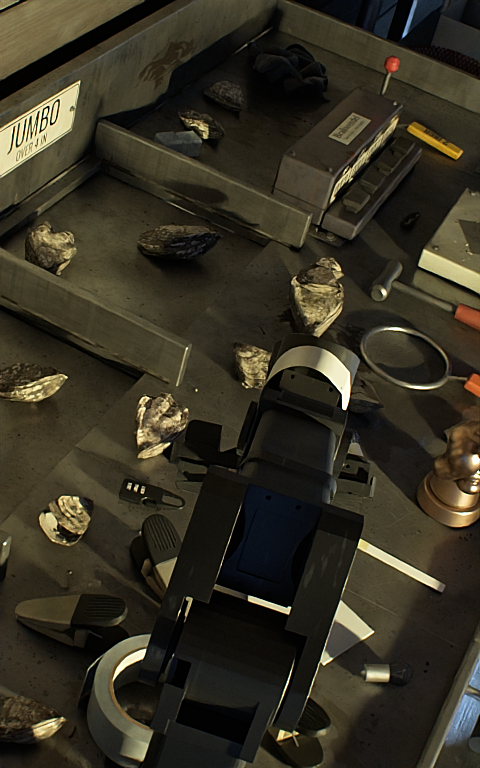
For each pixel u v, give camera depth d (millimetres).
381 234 1704
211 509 619
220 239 1636
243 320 1477
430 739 1025
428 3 3659
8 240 1533
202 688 606
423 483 1285
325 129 1732
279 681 601
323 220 1665
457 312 1560
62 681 1018
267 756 1000
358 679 1084
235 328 1461
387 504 1275
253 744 611
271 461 689
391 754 1025
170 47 1805
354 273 1610
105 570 1126
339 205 1682
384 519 1256
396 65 1837
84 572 1118
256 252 1630
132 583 1120
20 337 1389
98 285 1498
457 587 1200
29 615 1046
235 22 2015
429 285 1627
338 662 1095
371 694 1073
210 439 1042
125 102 1744
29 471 1227
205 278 1558
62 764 954
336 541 614
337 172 1642
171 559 1107
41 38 1542
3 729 947
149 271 1544
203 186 1646
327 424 818
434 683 1097
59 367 1363
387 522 1254
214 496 620
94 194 1659
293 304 1487
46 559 1121
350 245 1663
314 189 1649
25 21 1484
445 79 2090
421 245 1704
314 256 1622
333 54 2160
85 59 1581
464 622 1164
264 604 1130
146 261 1560
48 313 1392
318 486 677
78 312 1370
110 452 1251
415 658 1117
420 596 1180
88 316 1366
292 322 1494
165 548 1110
